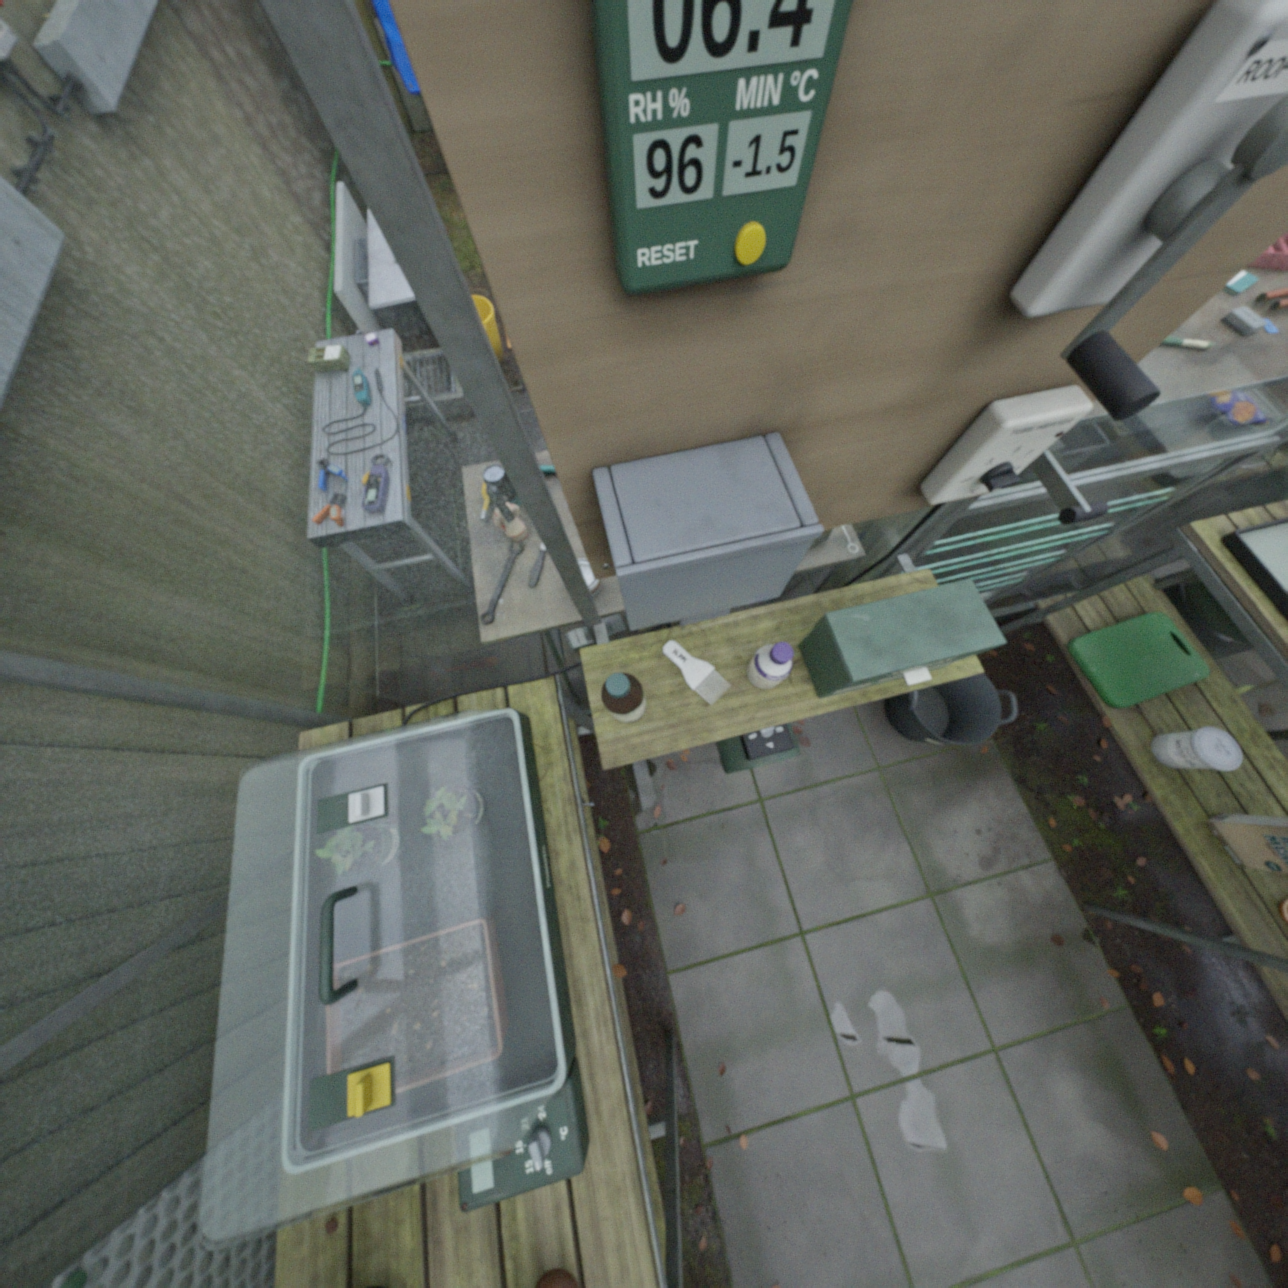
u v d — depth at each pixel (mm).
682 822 1424
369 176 177
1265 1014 1239
